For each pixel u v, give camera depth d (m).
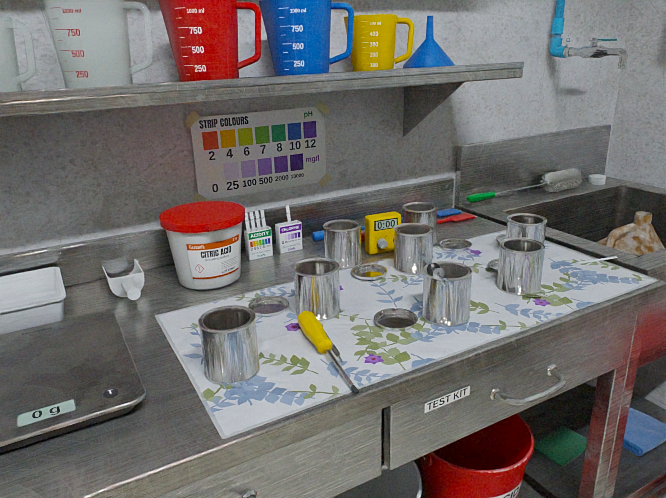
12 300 0.983
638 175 1.693
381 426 0.761
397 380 0.730
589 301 0.928
